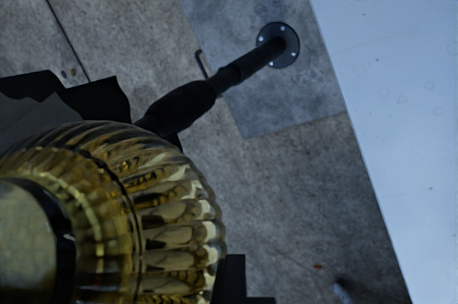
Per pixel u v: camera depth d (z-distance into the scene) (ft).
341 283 5.490
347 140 4.588
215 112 5.225
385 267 5.123
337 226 5.171
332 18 0.698
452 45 0.637
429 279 0.842
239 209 5.790
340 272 5.482
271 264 5.994
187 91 2.532
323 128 4.654
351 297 5.302
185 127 2.494
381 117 0.737
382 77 0.705
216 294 0.253
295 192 5.226
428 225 0.790
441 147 0.713
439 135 0.706
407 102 0.705
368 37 0.686
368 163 0.788
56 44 5.948
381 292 5.326
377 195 0.810
